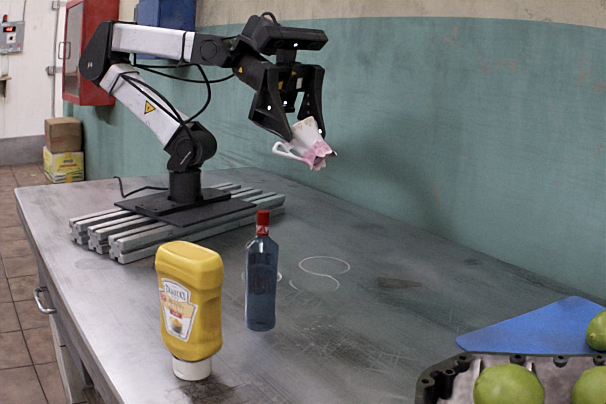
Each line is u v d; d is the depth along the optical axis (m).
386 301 0.764
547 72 0.844
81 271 0.796
